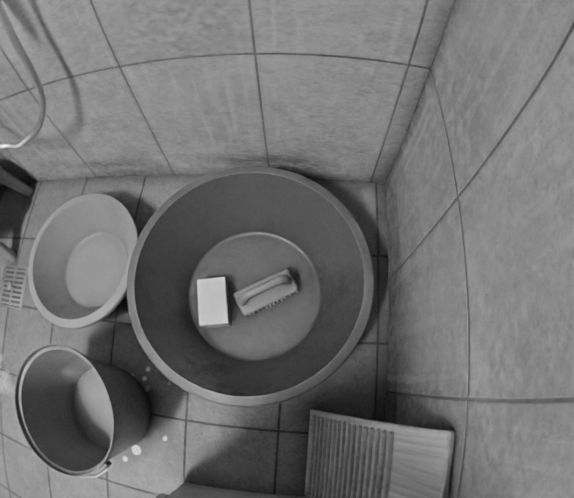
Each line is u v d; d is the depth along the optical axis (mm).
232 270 814
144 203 875
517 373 263
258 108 652
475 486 284
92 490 638
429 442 387
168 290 738
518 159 279
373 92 587
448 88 442
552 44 189
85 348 756
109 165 848
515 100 271
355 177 871
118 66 523
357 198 873
